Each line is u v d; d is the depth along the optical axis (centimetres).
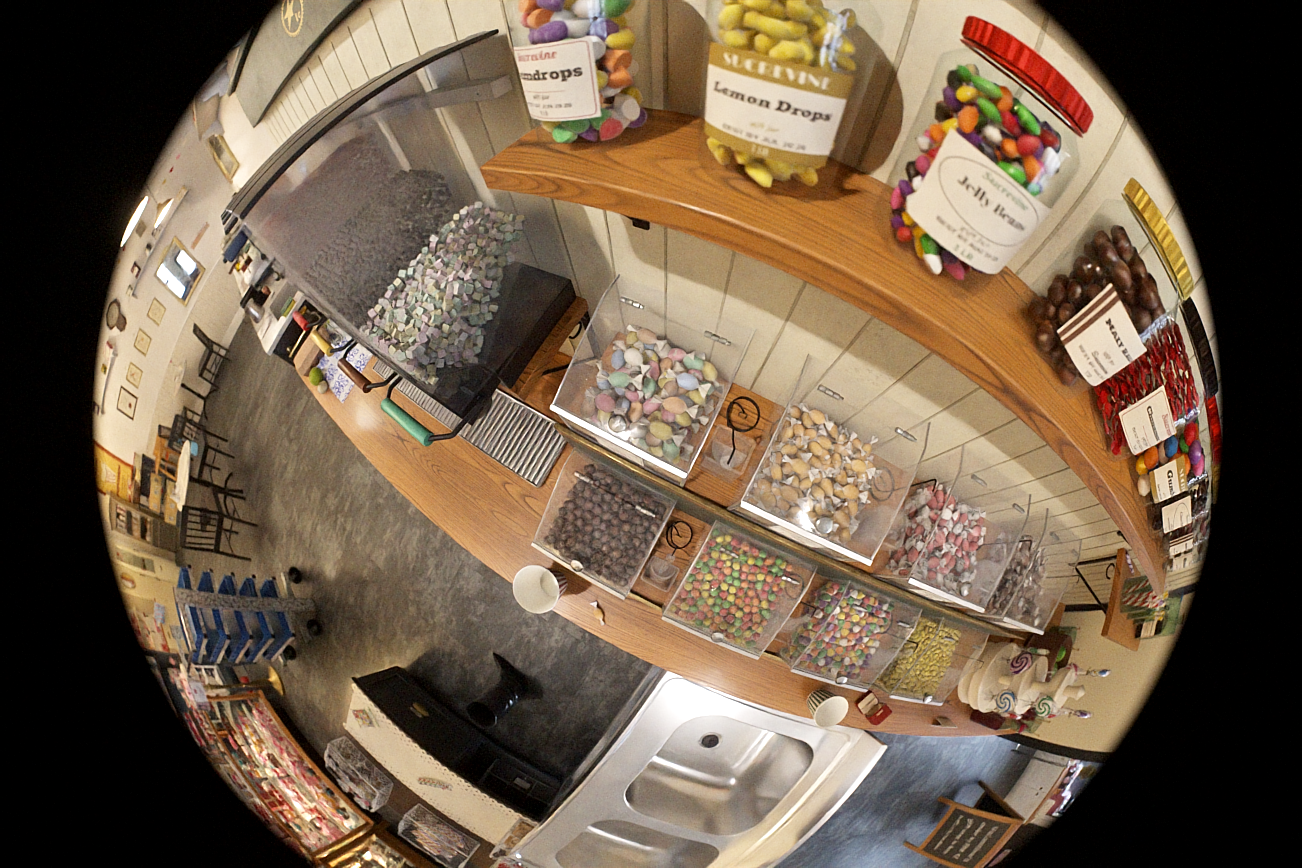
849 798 94.6
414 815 57.6
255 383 193.8
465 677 129.0
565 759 114.8
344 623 132.1
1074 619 46.3
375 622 135.0
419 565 148.4
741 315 42.4
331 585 139.7
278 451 169.4
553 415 81.1
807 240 15.6
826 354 40.2
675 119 20.7
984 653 53.1
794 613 65.1
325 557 145.6
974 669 51.7
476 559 150.8
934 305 14.4
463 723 110.9
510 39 16.6
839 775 48.1
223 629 47.8
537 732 120.2
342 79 18.8
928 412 37.3
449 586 145.5
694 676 61.2
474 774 99.8
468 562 150.1
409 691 108.4
